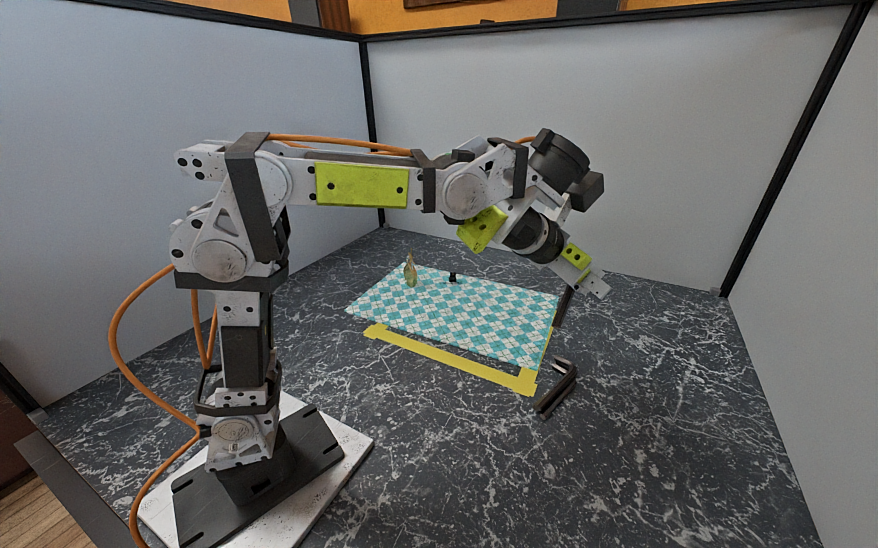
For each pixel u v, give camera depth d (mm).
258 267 320
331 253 1181
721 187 828
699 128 798
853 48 622
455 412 602
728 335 779
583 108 889
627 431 566
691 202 870
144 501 464
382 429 573
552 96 911
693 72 759
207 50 721
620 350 738
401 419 590
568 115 913
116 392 648
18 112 519
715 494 478
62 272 600
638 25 767
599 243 1026
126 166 646
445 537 435
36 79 527
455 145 1103
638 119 845
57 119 556
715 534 436
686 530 440
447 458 528
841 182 562
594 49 824
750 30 691
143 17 620
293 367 702
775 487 486
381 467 516
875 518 366
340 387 654
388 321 829
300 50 911
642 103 827
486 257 1143
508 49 910
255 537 425
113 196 639
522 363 700
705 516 454
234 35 761
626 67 811
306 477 481
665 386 649
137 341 725
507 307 878
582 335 783
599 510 461
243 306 335
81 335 642
